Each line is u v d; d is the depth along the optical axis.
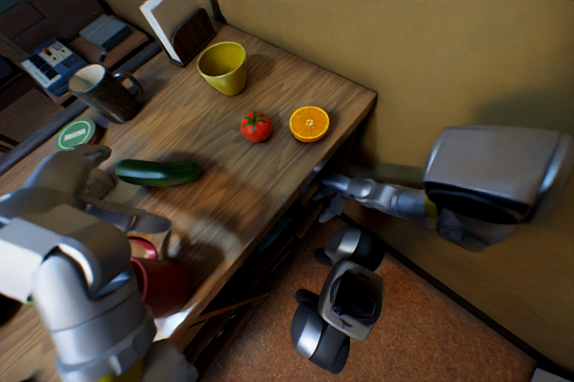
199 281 0.333
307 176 0.382
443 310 1.024
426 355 0.968
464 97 0.334
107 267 0.167
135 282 0.192
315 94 0.450
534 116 0.294
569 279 0.469
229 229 0.360
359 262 0.492
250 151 0.415
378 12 0.325
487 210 0.157
